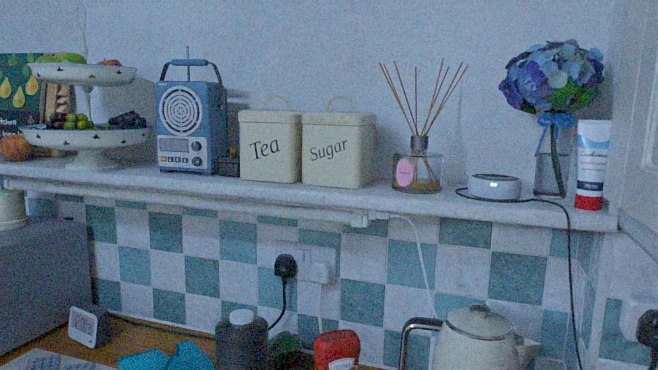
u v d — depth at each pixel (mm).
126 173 929
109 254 1215
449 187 847
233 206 883
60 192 1026
